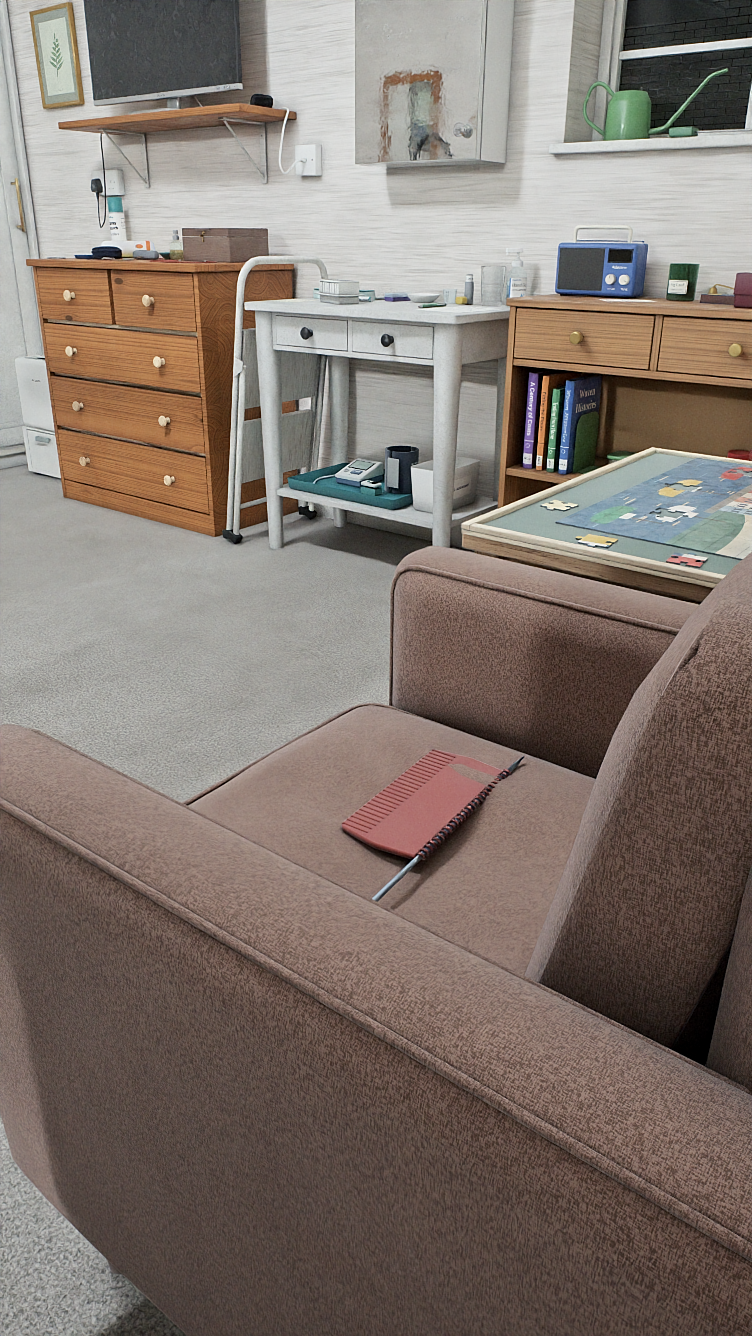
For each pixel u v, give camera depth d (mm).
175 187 3352
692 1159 375
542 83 2452
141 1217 677
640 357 2214
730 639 405
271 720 1975
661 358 2185
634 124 2365
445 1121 427
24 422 3891
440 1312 477
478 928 741
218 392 3012
